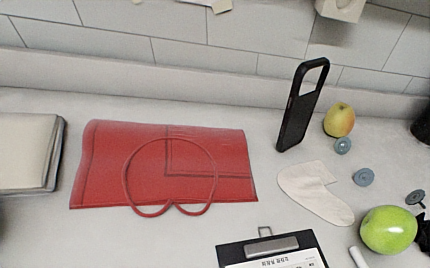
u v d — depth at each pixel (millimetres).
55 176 314
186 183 350
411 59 504
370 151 518
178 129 403
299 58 459
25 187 286
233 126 465
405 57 498
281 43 430
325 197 410
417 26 449
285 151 457
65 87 412
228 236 332
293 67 472
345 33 436
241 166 400
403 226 308
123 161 349
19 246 269
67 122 382
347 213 401
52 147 329
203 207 349
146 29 377
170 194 335
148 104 447
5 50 355
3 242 268
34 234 280
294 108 372
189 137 396
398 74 529
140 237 305
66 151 351
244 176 389
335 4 363
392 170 497
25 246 271
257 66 457
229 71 455
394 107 588
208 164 384
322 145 493
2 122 329
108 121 380
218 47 417
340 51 462
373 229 325
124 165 340
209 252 314
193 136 400
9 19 338
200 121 452
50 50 377
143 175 347
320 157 470
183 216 334
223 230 336
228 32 401
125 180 330
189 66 435
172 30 384
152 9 357
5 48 356
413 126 581
